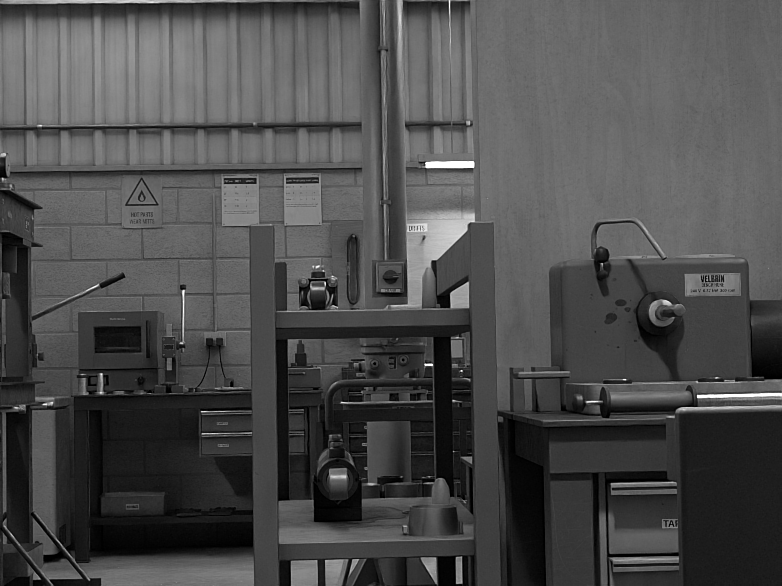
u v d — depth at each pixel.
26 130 8.458
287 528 2.701
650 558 2.268
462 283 2.860
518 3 2.906
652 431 2.269
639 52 2.912
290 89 8.564
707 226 2.901
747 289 2.693
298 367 7.963
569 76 2.903
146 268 8.469
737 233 2.903
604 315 2.676
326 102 8.570
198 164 8.493
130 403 7.818
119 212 8.476
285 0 8.479
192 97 8.535
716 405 2.326
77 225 8.463
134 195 8.481
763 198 2.909
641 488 2.268
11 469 6.657
